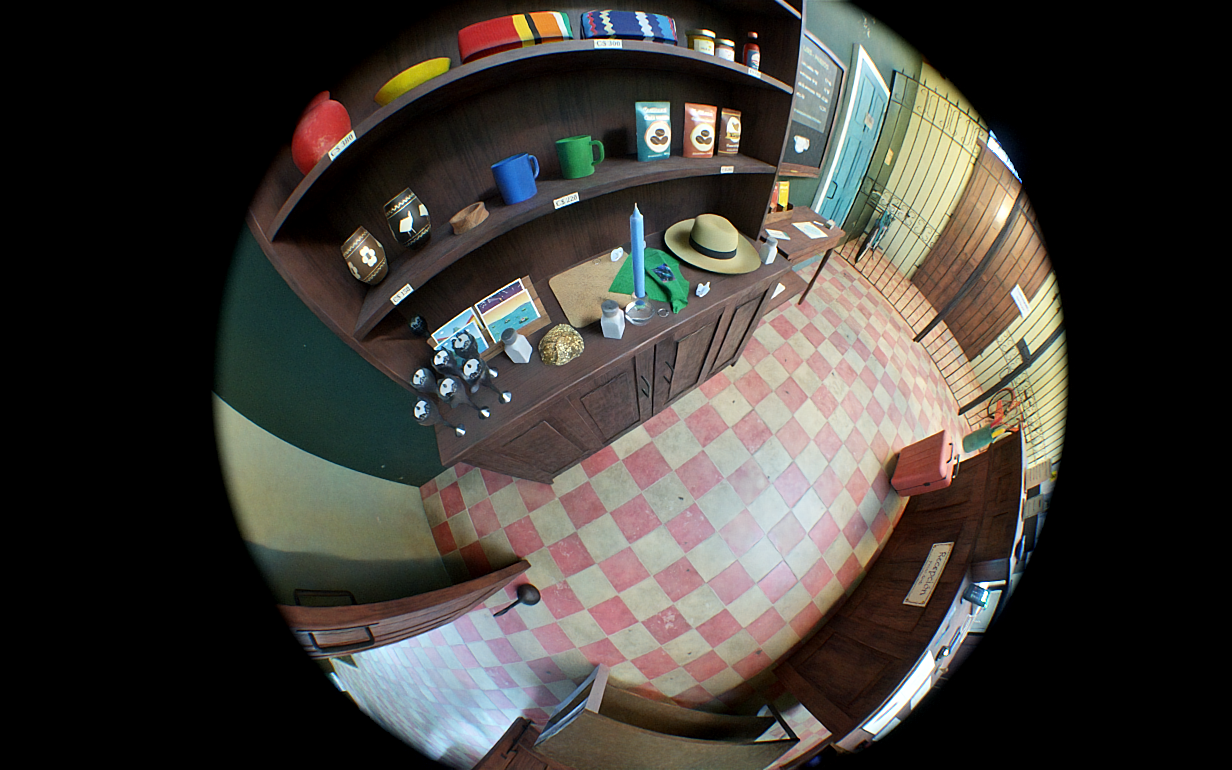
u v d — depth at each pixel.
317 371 0.309
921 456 0.797
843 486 1.072
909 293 1.971
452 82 0.088
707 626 0.799
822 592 0.785
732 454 1.230
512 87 0.223
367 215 0.229
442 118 0.193
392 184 0.230
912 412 1.220
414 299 0.484
